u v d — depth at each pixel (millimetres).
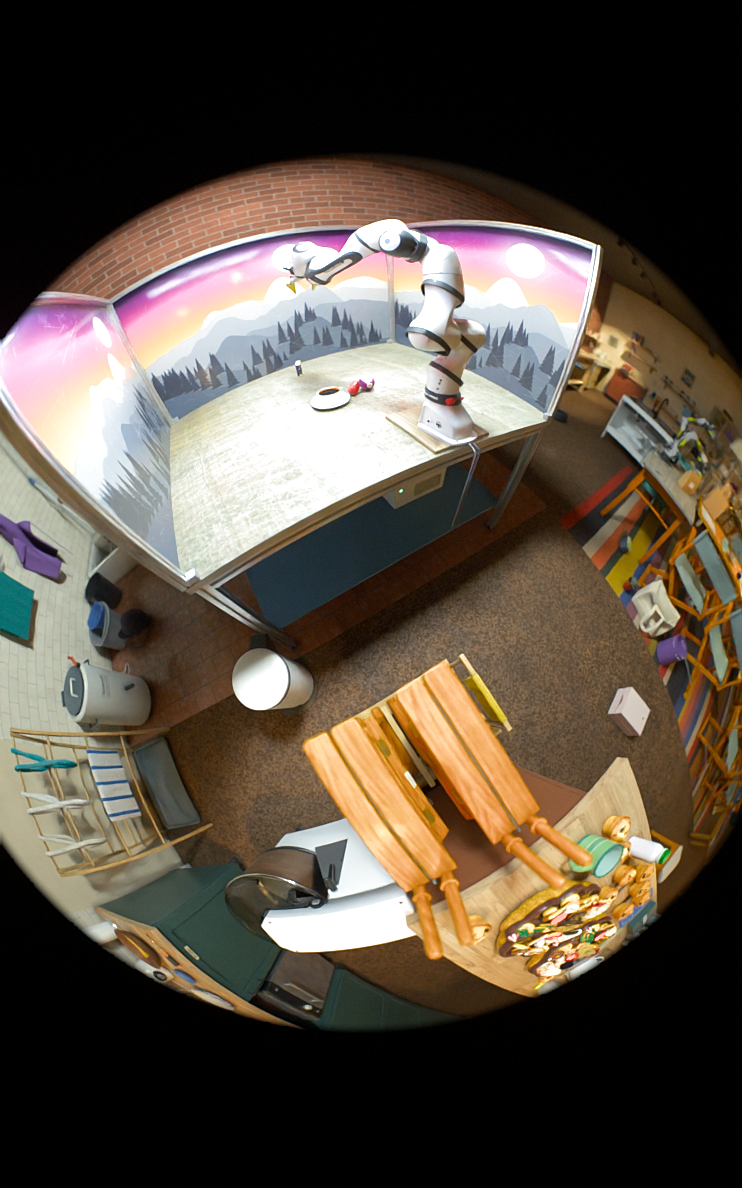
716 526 736
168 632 1542
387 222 191
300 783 1145
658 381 1585
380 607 1510
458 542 1648
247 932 421
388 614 1492
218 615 1565
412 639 1424
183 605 1617
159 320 532
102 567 1562
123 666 1453
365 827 362
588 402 2694
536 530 1654
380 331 1211
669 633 1197
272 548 704
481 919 210
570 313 379
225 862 900
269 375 1169
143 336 550
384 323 1161
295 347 1103
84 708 777
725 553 635
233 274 518
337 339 1164
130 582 1757
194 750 1220
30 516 844
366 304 992
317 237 461
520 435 866
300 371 1070
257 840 991
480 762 396
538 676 1267
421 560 1613
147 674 1424
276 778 1158
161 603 1640
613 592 1408
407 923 248
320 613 1522
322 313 962
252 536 652
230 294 624
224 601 759
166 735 1254
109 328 333
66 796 455
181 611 1599
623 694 1055
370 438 784
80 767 688
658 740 895
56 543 1162
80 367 226
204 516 706
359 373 1047
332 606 1534
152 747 1211
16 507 669
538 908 172
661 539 1167
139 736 1240
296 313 902
